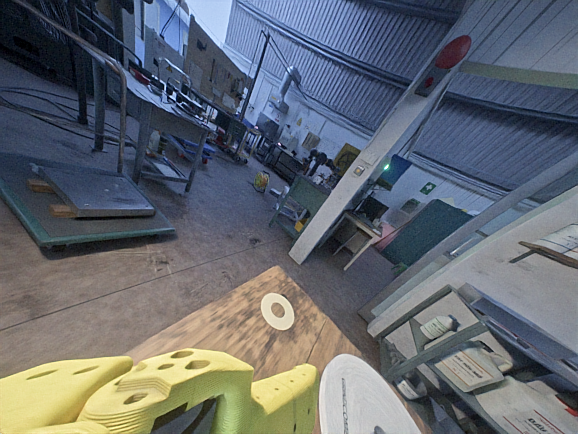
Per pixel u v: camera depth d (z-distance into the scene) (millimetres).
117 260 1078
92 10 3535
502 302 1346
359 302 2153
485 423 1408
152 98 1485
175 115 1491
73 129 1919
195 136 1780
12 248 947
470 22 1306
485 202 4098
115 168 1743
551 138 3827
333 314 1707
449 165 4383
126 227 1081
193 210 1832
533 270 1273
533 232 1252
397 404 303
